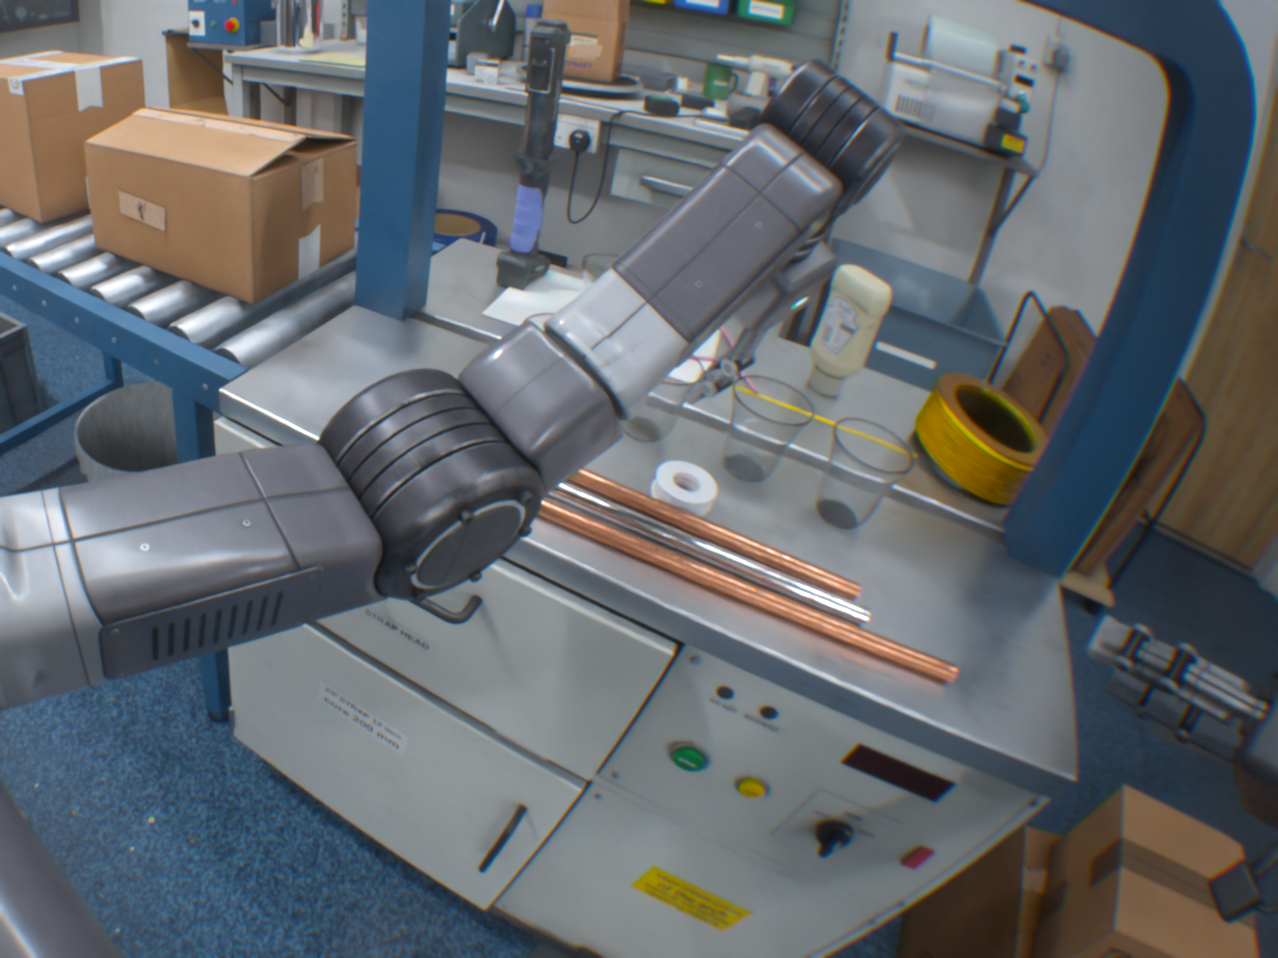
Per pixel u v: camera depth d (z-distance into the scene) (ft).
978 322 4.241
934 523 1.559
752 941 1.584
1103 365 1.094
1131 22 0.760
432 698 2.212
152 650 0.930
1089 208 3.792
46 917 0.339
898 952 1.871
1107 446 1.080
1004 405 1.734
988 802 0.934
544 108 2.596
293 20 7.147
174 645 0.944
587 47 5.457
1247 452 2.582
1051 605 1.175
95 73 3.678
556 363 1.079
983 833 0.942
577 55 5.541
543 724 1.859
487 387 1.129
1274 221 2.034
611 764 1.792
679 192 4.909
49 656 0.846
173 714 3.906
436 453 1.025
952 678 1.087
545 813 2.003
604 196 7.544
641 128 4.879
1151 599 3.004
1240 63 0.514
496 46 6.974
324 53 7.452
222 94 10.044
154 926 2.780
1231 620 2.224
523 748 1.975
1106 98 3.336
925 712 1.063
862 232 5.661
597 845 1.958
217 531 0.949
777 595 1.401
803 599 1.405
